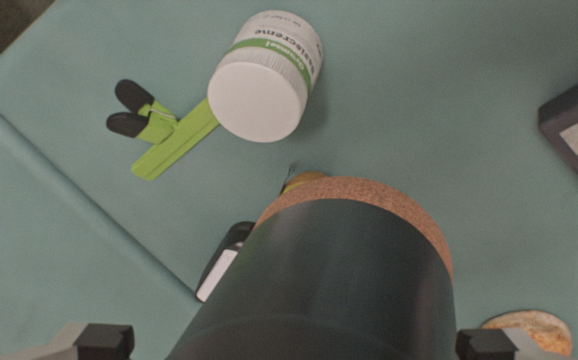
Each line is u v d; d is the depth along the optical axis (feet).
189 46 1.889
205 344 0.511
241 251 0.708
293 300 0.544
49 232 2.543
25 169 2.392
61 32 1.966
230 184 2.201
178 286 2.678
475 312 2.311
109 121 1.936
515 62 1.674
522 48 1.644
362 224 0.681
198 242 2.431
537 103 1.732
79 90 2.099
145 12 1.850
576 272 2.077
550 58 1.641
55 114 2.194
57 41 1.992
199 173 2.204
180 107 2.043
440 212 2.057
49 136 2.269
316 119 1.947
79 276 2.654
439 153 1.916
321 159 2.039
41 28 1.987
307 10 1.727
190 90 1.991
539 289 2.165
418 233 0.724
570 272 2.083
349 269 0.596
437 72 1.750
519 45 1.641
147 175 2.230
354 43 1.756
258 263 0.627
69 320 2.798
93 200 2.443
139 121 1.959
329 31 1.751
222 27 1.823
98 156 2.272
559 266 2.079
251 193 2.204
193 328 0.570
